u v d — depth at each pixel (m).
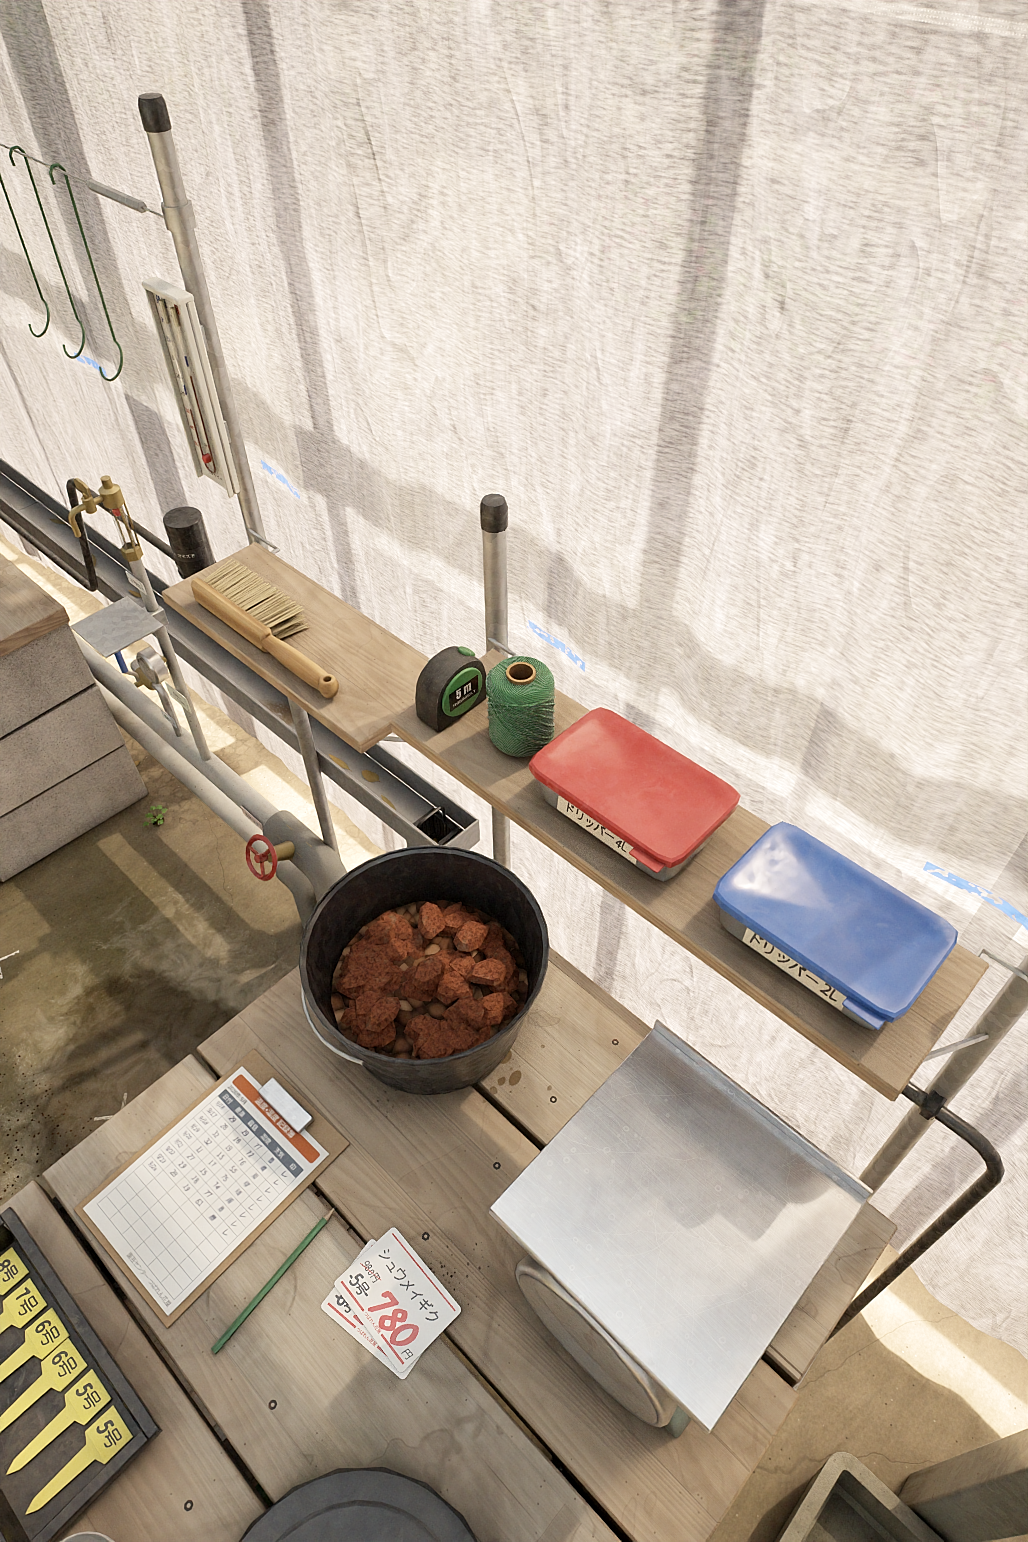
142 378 1.748
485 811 1.719
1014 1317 1.444
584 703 1.307
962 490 0.782
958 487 0.784
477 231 0.991
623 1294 0.738
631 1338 0.719
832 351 0.787
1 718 1.997
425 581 1.431
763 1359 0.925
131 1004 2.029
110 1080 1.918
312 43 0.997
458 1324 0.925
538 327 1.011
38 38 1.368
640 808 0.820
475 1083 1.094
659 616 1.121
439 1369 0.900
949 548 0.817
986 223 0.668
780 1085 1.507
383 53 0.952
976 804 0.954
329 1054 1.108
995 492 0.759
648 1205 0.782
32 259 1.777
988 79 0.622
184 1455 0.857
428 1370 0.900
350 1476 0.826
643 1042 0.875
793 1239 0.764
